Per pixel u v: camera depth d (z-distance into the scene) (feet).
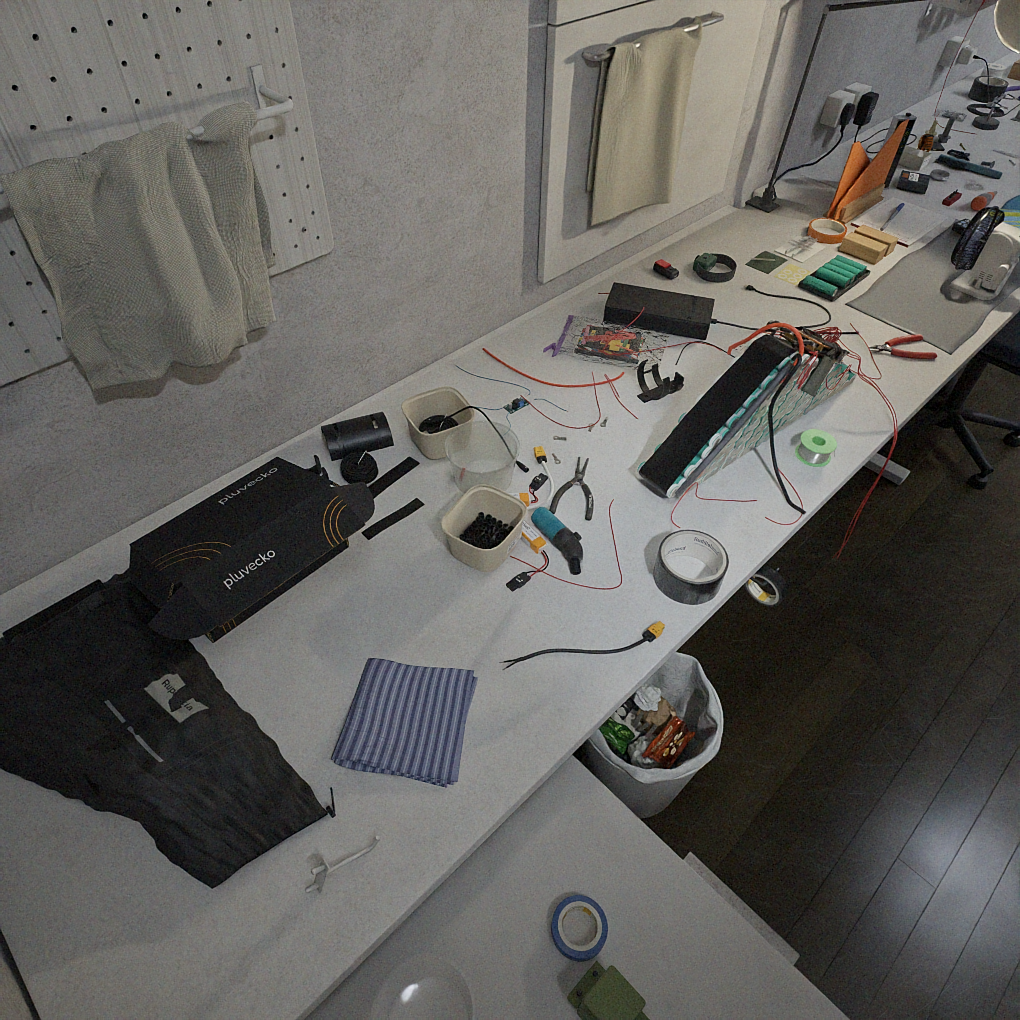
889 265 5.325
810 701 5.604
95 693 2.674
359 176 3.384
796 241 5.458
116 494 3.398
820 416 4.160
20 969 2.285
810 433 3.902
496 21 3.449
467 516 3.475
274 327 3.510
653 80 4.214
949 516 6.932
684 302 4.704
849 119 6.264
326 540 3.018
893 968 4.414
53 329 2.738
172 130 2.429
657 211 5.174
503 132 3.856
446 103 3.503
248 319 3.062
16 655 2.776
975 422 7.501
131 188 2.389
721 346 4.606
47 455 3.059
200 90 2.645
